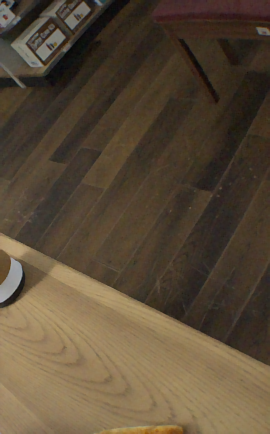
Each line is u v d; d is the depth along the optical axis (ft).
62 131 7.844
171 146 6.053
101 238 5.959
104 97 7.649
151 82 7.091
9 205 7.608
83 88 8.226
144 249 5.439
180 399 1.292
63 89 8.649
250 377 1.193
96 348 1.574
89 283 1.747
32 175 7.668
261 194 4.794
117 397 1.424
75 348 1.627
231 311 4.352
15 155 8.354
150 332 1.478
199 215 5.195
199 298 4.655
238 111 5.621
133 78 7.452
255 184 4.910
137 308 1.558
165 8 4.855
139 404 1.365
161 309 4.873
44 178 7.415
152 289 5.078
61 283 1.836
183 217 5.324
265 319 4.076
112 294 1.654
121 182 6.279
